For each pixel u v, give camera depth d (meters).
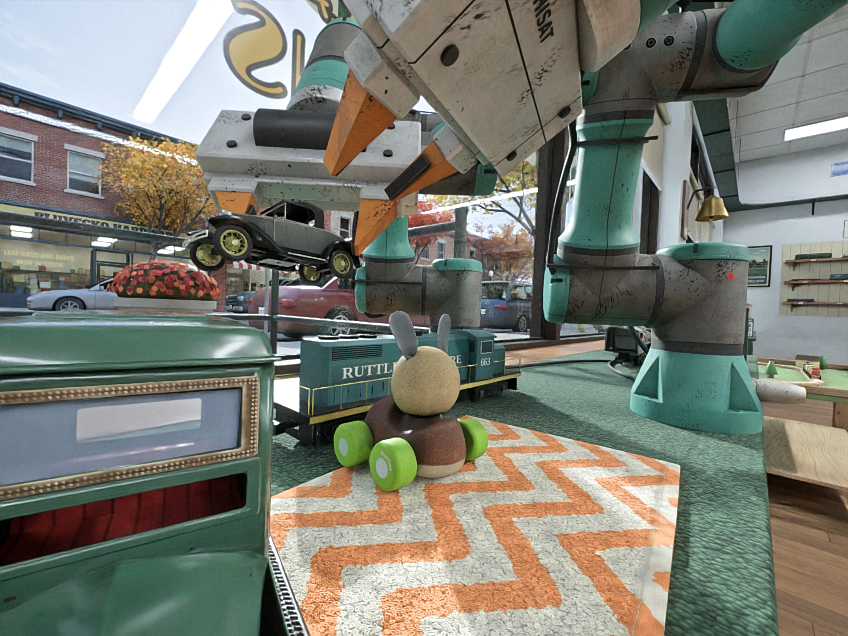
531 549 0.175
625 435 0.363
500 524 0.195
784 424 2.010
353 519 0.194
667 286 0.408
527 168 10.438
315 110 0.248
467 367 0.446
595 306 0.430
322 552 0.167
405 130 0.245
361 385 0.326
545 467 0.270
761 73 0.334
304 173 0.228
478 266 0.616
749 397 0.390
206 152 0.219
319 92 0.242
